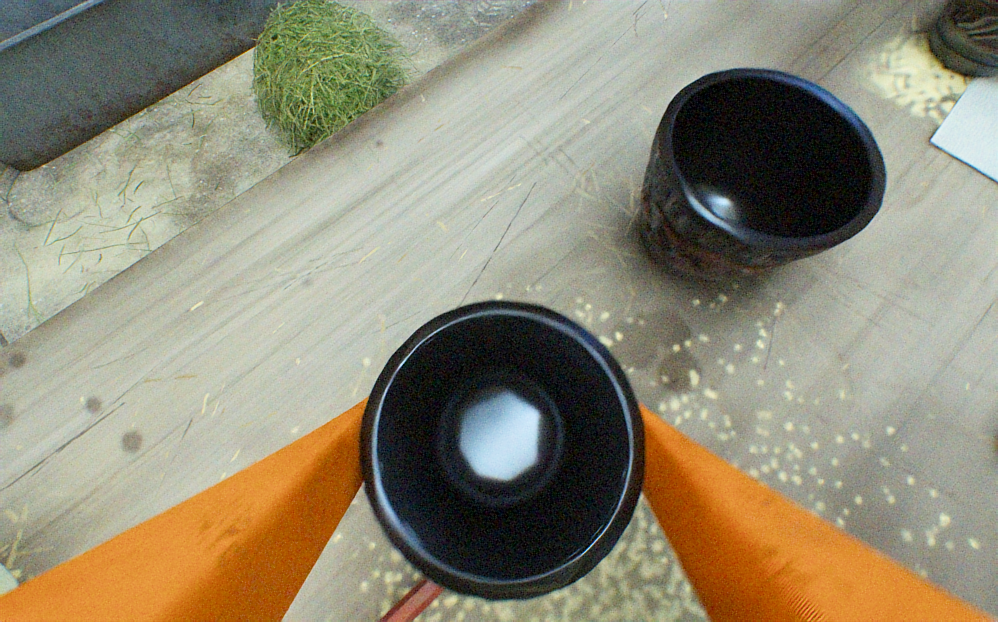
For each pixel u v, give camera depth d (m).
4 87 0.959
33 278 1.037
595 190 0.192
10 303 1.015
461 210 0.188
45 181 1.133
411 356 0.108
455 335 0.117
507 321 0.116
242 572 0.056
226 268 0.178
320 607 0.137
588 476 0.119
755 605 0.056
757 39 0.226
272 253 0.181
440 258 0.180
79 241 1.069
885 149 0.201
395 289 0.175
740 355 0.167
